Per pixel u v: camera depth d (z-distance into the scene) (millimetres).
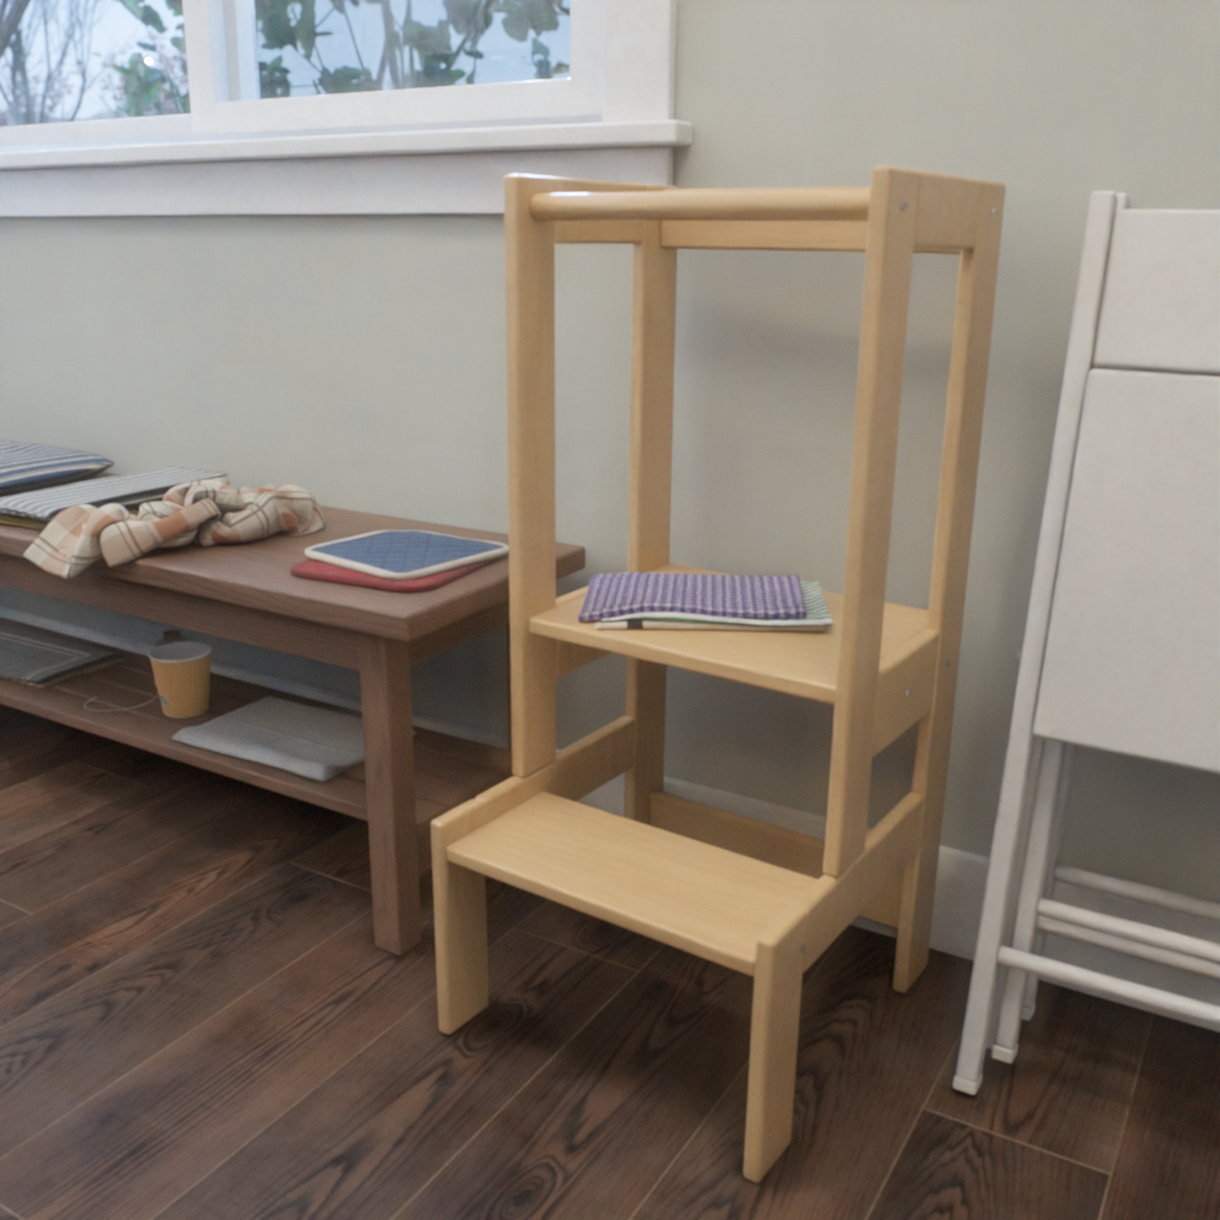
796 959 1097
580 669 1691
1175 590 1088
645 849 1258
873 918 1449
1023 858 1274
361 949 1490
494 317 1617
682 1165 1146
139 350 1989
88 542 1512
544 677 1355
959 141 1265
